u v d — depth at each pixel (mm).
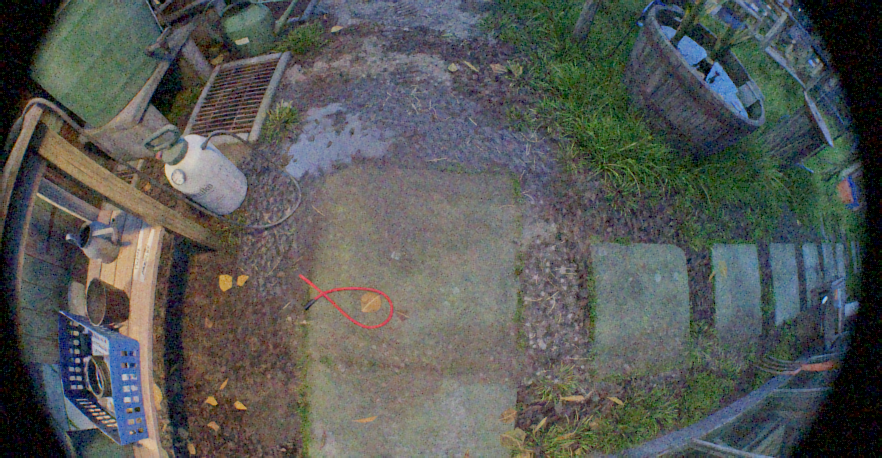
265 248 902
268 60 1136
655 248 924
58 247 734
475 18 1253
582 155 1027
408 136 1029
